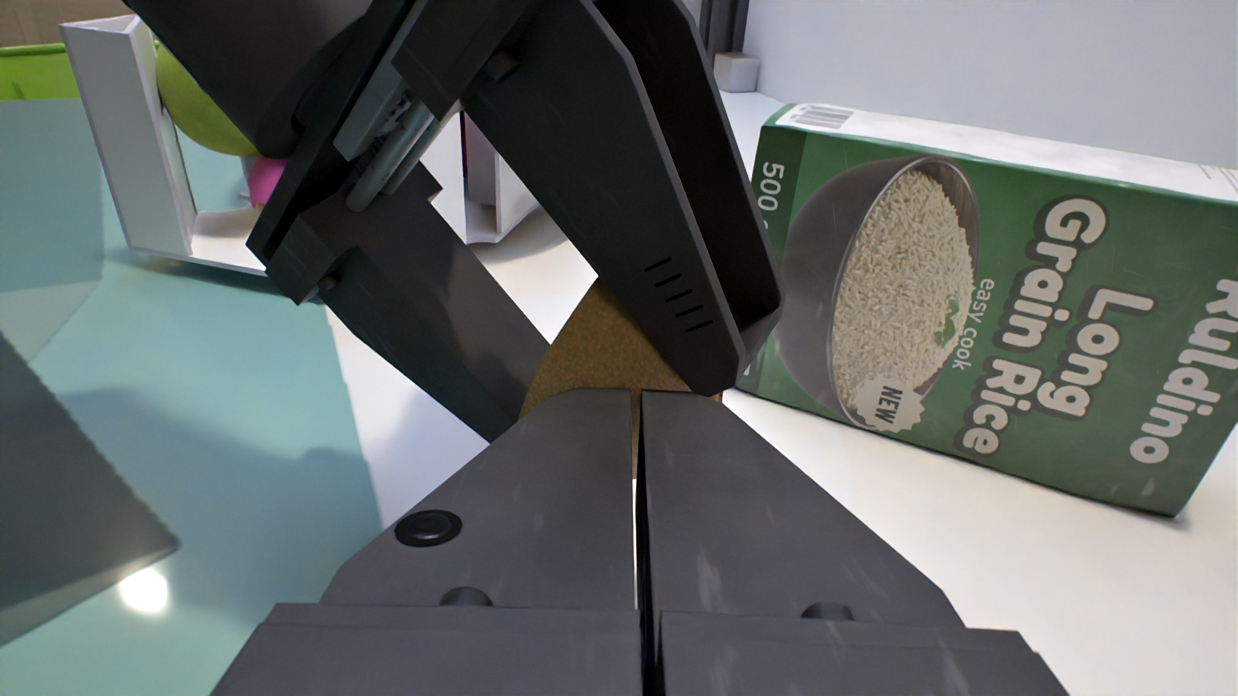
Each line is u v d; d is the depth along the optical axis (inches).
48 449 10.11
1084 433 10.07
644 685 3.50
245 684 2.30
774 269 5.78
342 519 9.33
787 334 11.42
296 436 10.66
